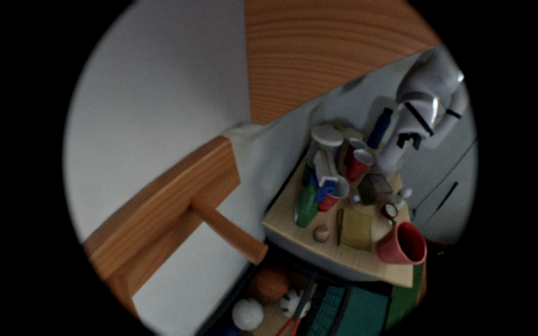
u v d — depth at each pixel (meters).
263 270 0.637
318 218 0.331
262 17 0.075
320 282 0.608
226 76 0.102
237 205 0.210
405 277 0.162
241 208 0.227
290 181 0.438
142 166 0.066
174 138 0.083
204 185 0.105
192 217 0.102
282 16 0.069
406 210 0.308
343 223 0.299
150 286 0.079
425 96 0.120
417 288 0.439
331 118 0.807
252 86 0.127
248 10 0.075
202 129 0.104
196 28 0.058
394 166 0.380
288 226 0.318
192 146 0.101
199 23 0.058
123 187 0.056
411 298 0.408
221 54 0.086
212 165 0.106
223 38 0.080
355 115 0.699
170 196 0.076
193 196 0.097
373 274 0.195
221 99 0.109
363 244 0.247
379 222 0.297
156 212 0.068
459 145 0.330
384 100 0.543
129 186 0.059
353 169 0.397
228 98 0.115
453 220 0.471
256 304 0.504
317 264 0.415
